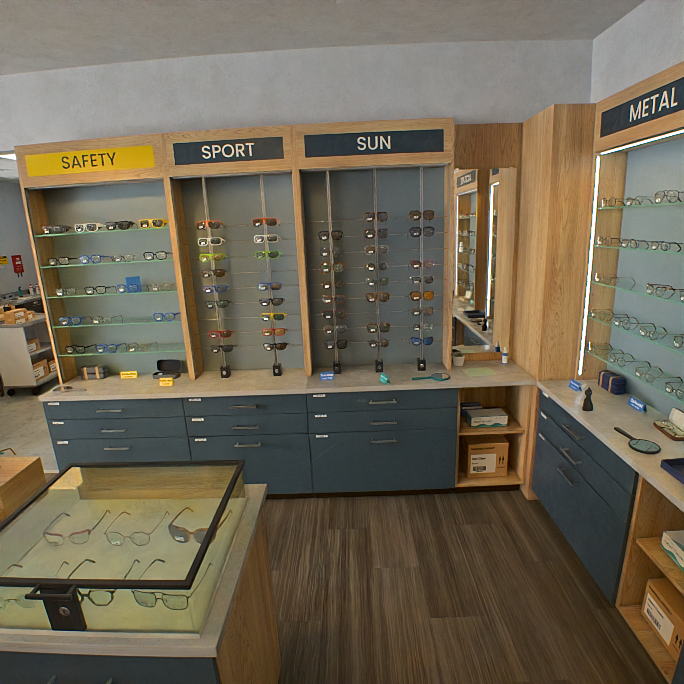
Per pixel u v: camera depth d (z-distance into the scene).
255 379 2.741
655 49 1.928
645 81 1.742
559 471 2.201
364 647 1.779
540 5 2.025
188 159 2.439
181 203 2.639
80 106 2.554
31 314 5.114
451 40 2.426
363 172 2.614
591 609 1.887
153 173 2.460
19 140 2.605
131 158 2.440
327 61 2.483
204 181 2.497
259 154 2.428
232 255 2.748
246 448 2.670
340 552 2.336
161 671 0.919
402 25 2.220
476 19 2.169
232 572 1.074
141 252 2.750
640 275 2.121
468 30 2.299
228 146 2.419
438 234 2.700
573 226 2.277
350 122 2.381
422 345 2.732
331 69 2.493
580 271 2.336
